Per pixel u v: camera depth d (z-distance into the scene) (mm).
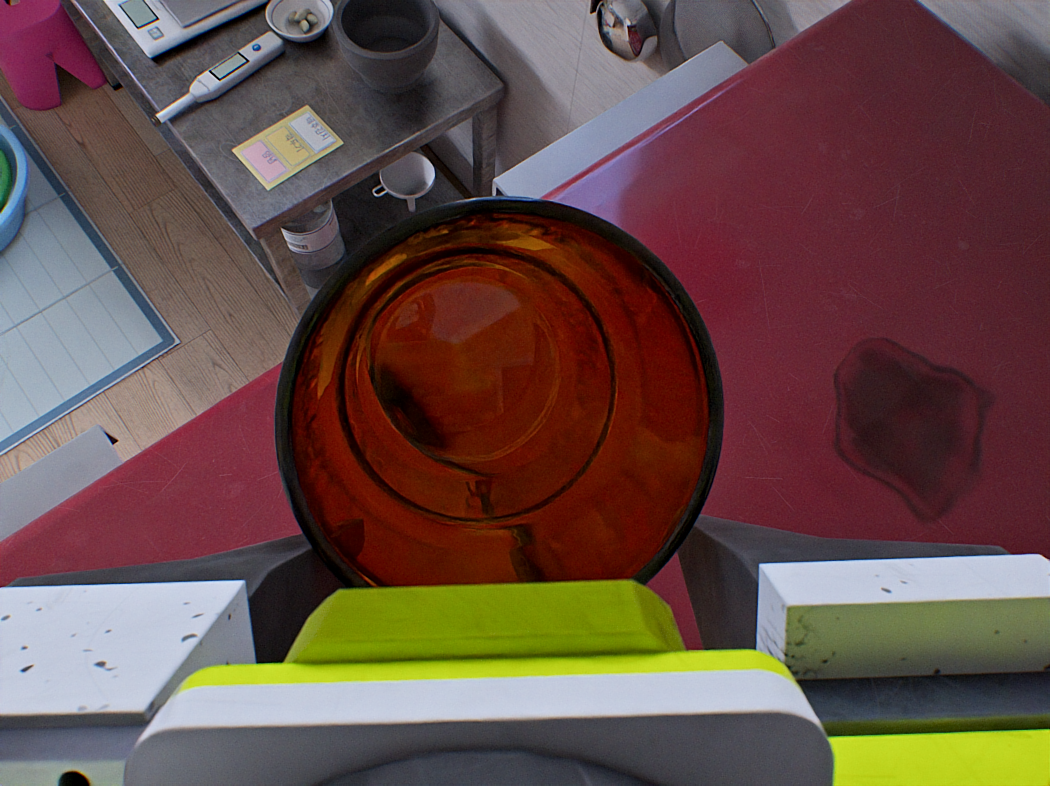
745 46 685
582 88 1001
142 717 74
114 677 79
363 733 56
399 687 59
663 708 56
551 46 1002
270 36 1117
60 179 1560
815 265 428
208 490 360
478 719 55
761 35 683
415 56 1037
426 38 1036
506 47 1094
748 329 410
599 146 477
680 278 420
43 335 1429
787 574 96
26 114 1619
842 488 379
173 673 80
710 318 411
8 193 1420
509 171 466
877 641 90
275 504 360
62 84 1655
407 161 1396
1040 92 541
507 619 65
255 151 1060
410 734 56
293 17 1133
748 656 62
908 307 421
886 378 403
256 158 1056
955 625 89
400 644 63
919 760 78
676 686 58
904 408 398
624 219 432
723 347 405
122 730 73
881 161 459
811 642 90
